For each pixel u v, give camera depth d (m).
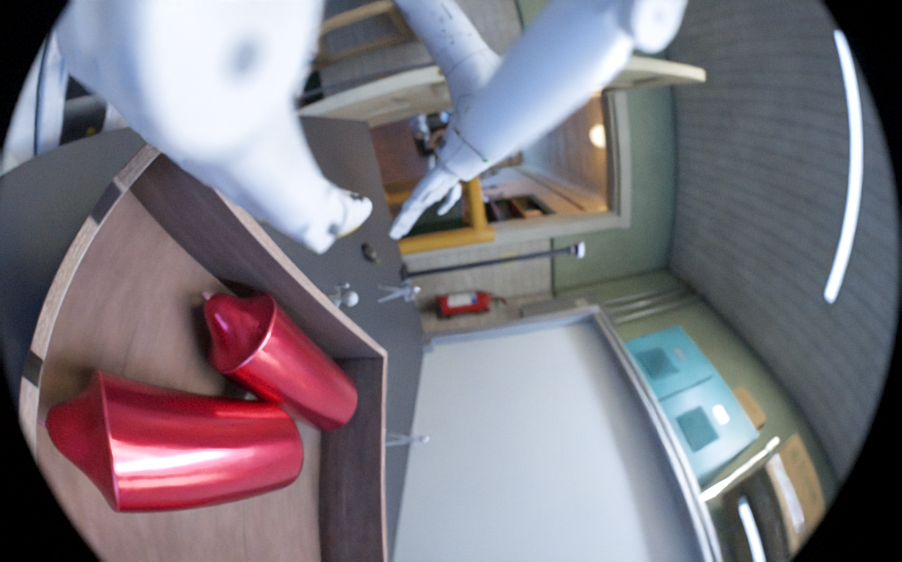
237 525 0.083
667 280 1.766
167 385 0.085
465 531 0.388
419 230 2.965
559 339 0.867
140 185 0.075
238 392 0.138
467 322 1.932
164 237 0.101
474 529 0.389
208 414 0.077
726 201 1.091
